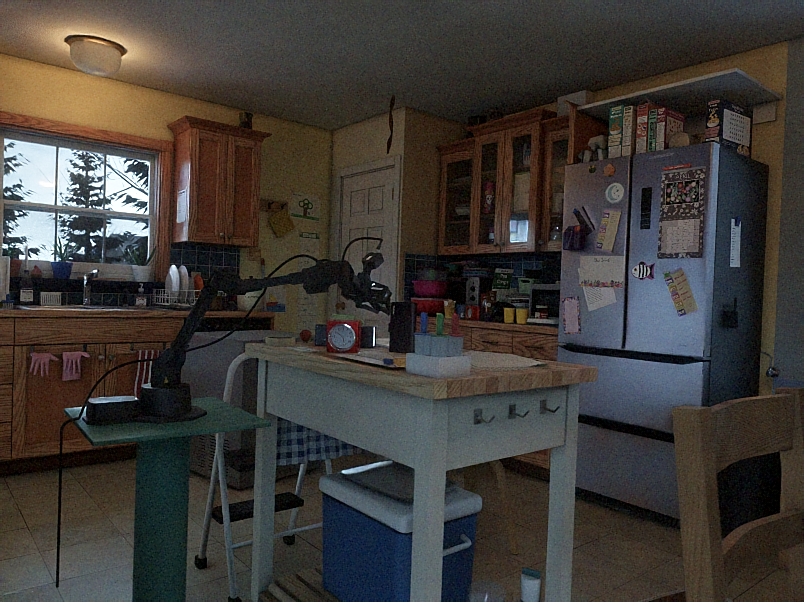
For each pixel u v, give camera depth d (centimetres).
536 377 146.5
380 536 170.7
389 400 142.4
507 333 370.2
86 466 353.1
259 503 191.2
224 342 327.4
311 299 508.6
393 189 449.1
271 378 188.2
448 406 133.7
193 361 346.9
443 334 138.6
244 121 445.0
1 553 237.8
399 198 443.5
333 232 512.0
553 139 382.9
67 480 327.2
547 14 289.5
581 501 323.3
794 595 94.2
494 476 362.3
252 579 194.1
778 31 298.6
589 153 330.5
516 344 364.6
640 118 306.9
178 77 396.4
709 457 73.7
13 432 325.3
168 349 162.7
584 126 344.5
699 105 323.4
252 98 435.0
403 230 444.1
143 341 366.2
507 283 421.7
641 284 294.6
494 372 143.8
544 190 387.5
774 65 312.9
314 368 161.4
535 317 375.9
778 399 92.1
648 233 292.3
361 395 151.1
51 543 248.4
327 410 163.1
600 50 329.1
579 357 320.9
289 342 189.9
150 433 145.3
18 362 325.6
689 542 73.7
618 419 302.8
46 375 335.0
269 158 479.7
